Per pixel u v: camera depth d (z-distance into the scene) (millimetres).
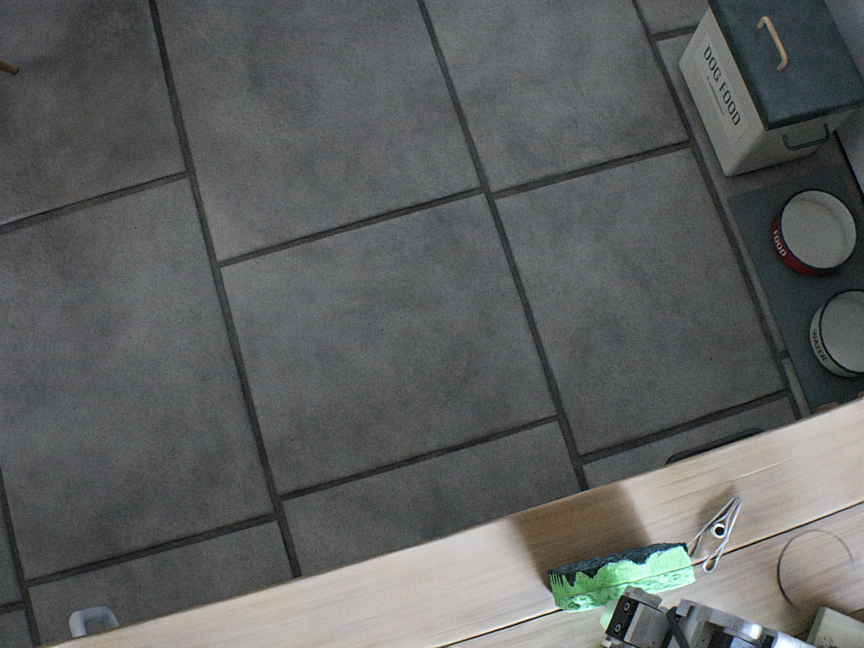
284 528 1677
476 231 1805
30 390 1726
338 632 775
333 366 1742
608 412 1724
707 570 788
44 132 1851
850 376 1727
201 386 1731
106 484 1686
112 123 1855
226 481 1690
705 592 784
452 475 1696
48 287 1774
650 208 1819
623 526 797
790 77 1580
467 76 1883
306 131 1851
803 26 1606
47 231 1800
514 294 1777
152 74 1881
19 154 1839
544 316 1766
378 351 1749
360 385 1734
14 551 1660
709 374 1742
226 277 1781
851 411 821
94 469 1692
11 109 1863
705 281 1785
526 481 1694
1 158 1837
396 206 1816
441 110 1864
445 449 1713
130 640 771
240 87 1874
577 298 1775
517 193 1830
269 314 1764
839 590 783
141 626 773
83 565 1654
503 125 1858
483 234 1804
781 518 798
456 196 1828
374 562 789
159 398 1725
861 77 1711
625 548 792
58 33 1906
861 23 1652
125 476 1690
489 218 1813
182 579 1647
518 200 1820
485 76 1884
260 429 1717
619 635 587
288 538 1673
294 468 1697
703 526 797
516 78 1883
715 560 790
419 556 790
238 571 1652
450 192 1824
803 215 1808
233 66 1885
